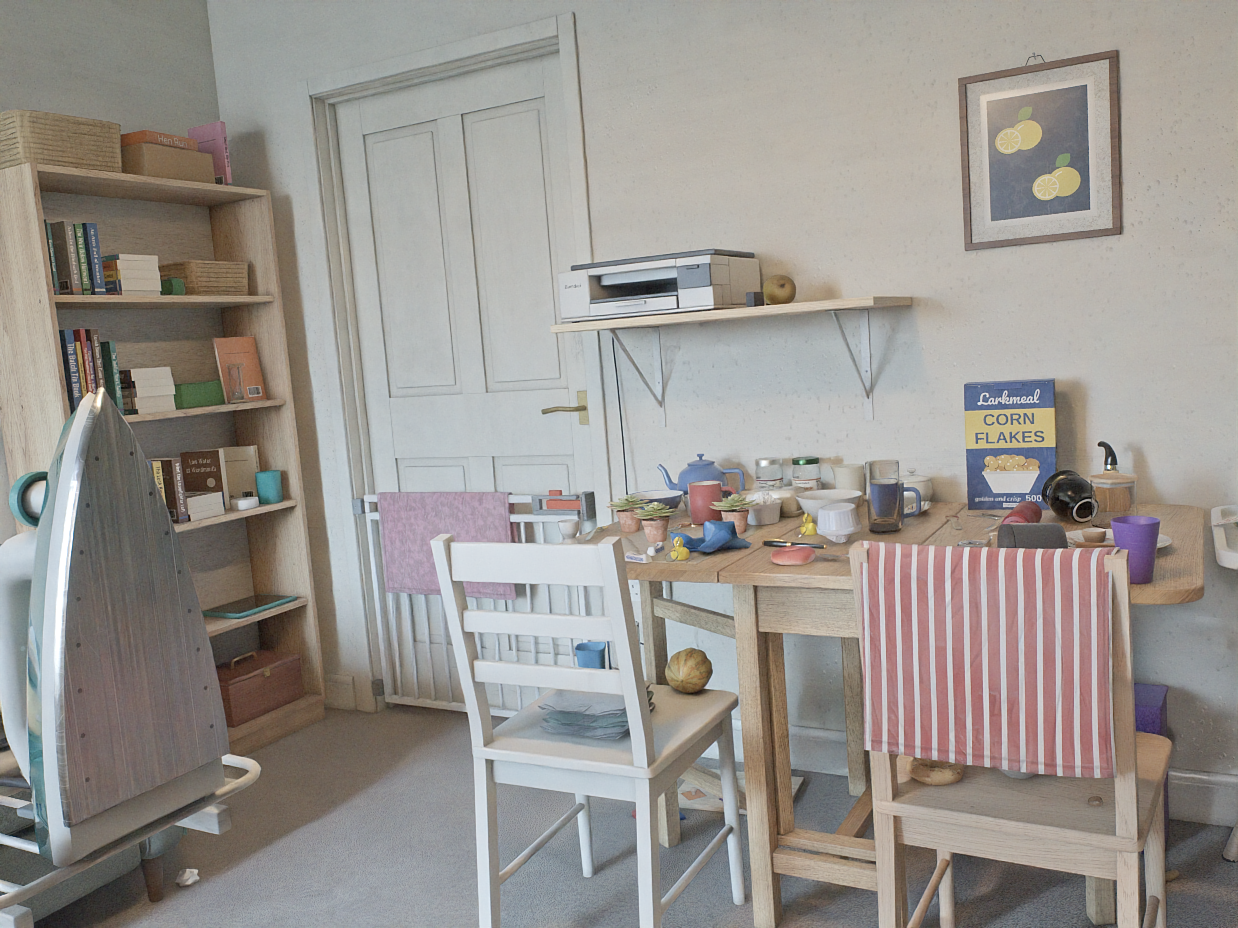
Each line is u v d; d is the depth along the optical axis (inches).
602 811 106.86
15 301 110.41
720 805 104.99
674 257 100.31
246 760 31.56
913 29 98.11
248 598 139.07
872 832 98.09
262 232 134.22
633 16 111.19
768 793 82.11
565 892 91.52
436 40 123.31
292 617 141.09
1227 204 88.20
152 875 94.86
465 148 127.75
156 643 26.81
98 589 25.43
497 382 130.24
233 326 138.95
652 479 117.60
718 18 106.84
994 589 57.40
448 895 92.53
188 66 137.04
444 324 132.59
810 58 102.99
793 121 104.63
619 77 112.90
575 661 129.84
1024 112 94.31
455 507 129.91
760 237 107.86
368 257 136.67
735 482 112.87
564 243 122.58
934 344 101.08
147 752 26.55
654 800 73.31
